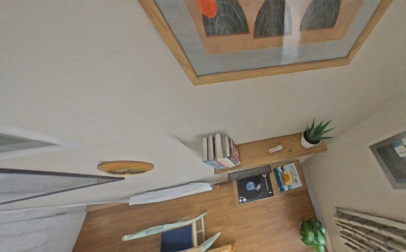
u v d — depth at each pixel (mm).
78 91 291
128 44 232
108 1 185
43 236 1557
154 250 1754
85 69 254
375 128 779
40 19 191
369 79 471
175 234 1424
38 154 468
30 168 542
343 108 641
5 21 189
